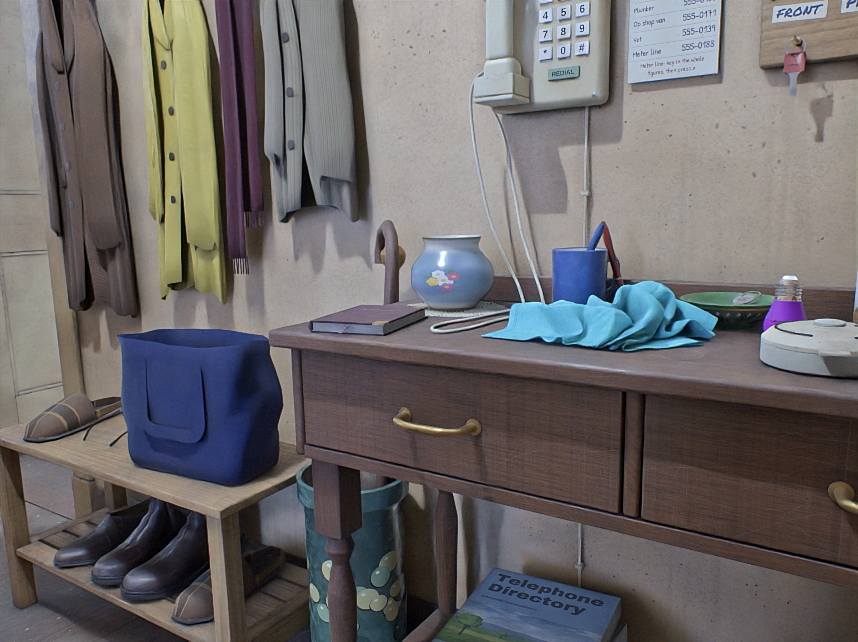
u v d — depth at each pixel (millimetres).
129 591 1399
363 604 1220
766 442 626
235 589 1226
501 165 1163
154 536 1552
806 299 904
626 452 701
